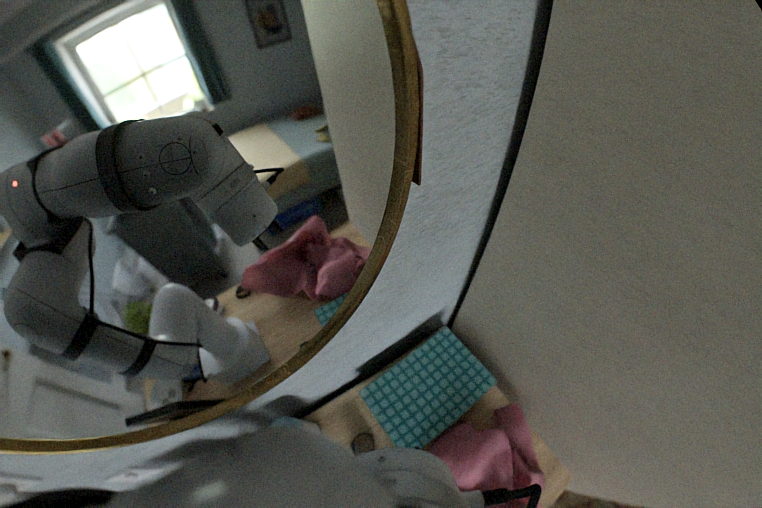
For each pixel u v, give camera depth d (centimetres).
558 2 11.8
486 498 9.5
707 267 10.8
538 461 34.4
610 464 26.4
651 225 14.4
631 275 17.7
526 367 40.4
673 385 15.4
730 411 9.3
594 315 23.5
